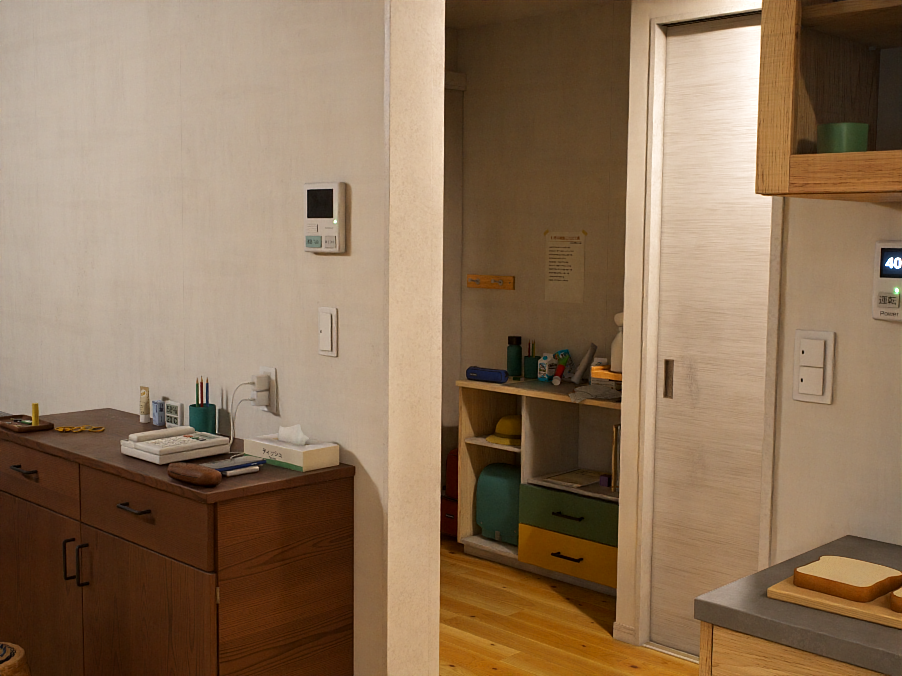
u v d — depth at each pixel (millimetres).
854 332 1784
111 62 3395
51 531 2961
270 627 2546
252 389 2893
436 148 2636
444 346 5060
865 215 1760
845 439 1806
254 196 2915
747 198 3366
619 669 3491
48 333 3810
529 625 3875
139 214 3334
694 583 3586
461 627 3849
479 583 4337
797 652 1396
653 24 3495
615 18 4422
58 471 2909
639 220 3586
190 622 2491
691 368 3543
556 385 4504
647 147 3540
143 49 3259
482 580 4375
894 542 1759
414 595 2688
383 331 2576
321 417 2773
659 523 3667
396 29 2510
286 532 2559
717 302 3462
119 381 3483
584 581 4292
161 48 3190
